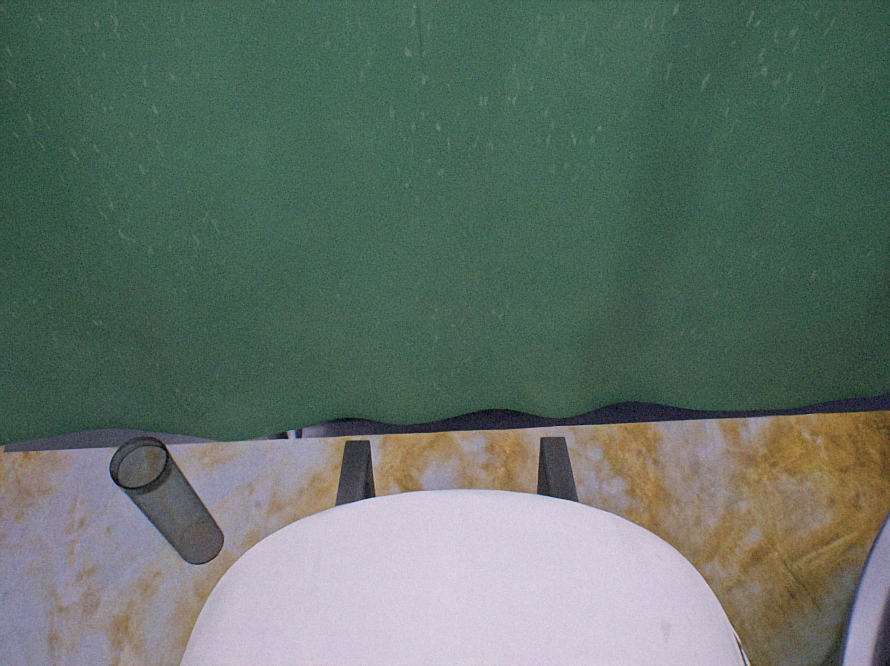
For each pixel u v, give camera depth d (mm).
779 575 437
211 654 86
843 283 393
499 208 354
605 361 455
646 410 1129
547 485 119
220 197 332
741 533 452
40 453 497
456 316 414
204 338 406
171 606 436
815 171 333
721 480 473
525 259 383
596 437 493
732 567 440
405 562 86
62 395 470
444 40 275
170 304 380
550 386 471
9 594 442
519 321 426
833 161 327
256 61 285
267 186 334
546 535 90
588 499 468
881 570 211
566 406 489
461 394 483
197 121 299
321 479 480
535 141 322
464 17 270
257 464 488
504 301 412
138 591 441
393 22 267
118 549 457
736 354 448
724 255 384
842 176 334
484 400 497
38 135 295
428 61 281
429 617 79
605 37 276
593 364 453
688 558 444
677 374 475
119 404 477
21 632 429
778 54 291
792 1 274
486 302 411
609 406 1135
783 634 417
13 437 497
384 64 280
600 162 323
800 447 484
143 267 356
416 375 454
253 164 323
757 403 494
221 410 465
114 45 267
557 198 345
